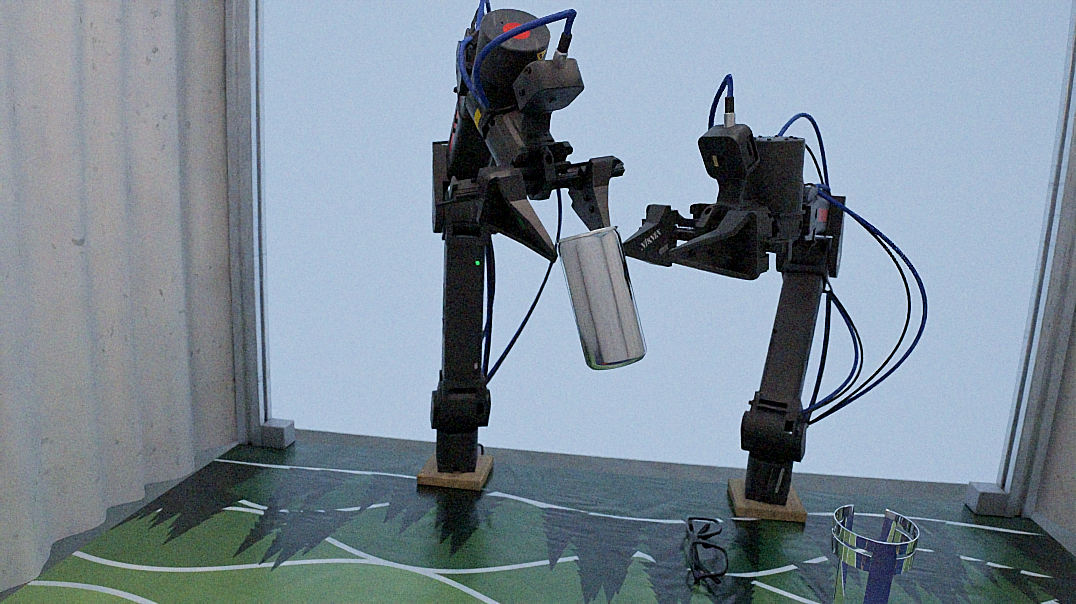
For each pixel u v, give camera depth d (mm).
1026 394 879
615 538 825
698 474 3111
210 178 967
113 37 752
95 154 759
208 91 945
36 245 689
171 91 847
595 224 591
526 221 555
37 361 703
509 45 561
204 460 2851
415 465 1009
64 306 723
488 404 937
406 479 960
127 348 816
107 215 778
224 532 789
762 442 873
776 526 869
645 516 884
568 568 755
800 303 923
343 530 812
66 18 683
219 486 904
